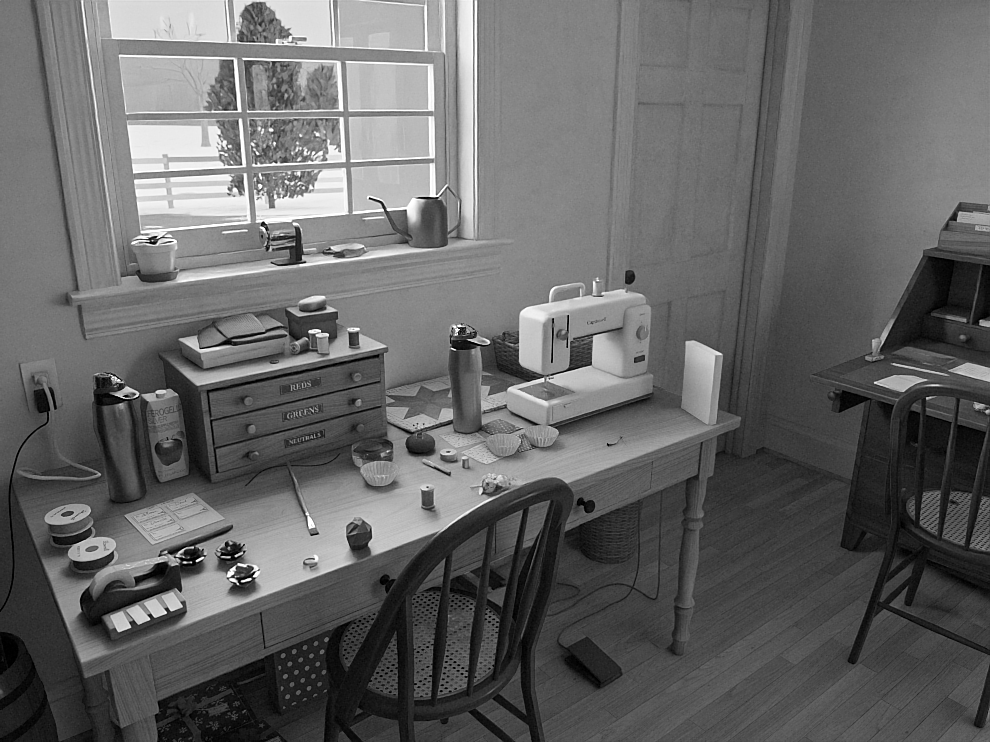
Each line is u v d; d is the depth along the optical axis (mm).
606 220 2668
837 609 2494
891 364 2470
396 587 1285
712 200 3131
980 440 2390
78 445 1796
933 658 2261
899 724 2015
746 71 3059
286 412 1737
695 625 2422
